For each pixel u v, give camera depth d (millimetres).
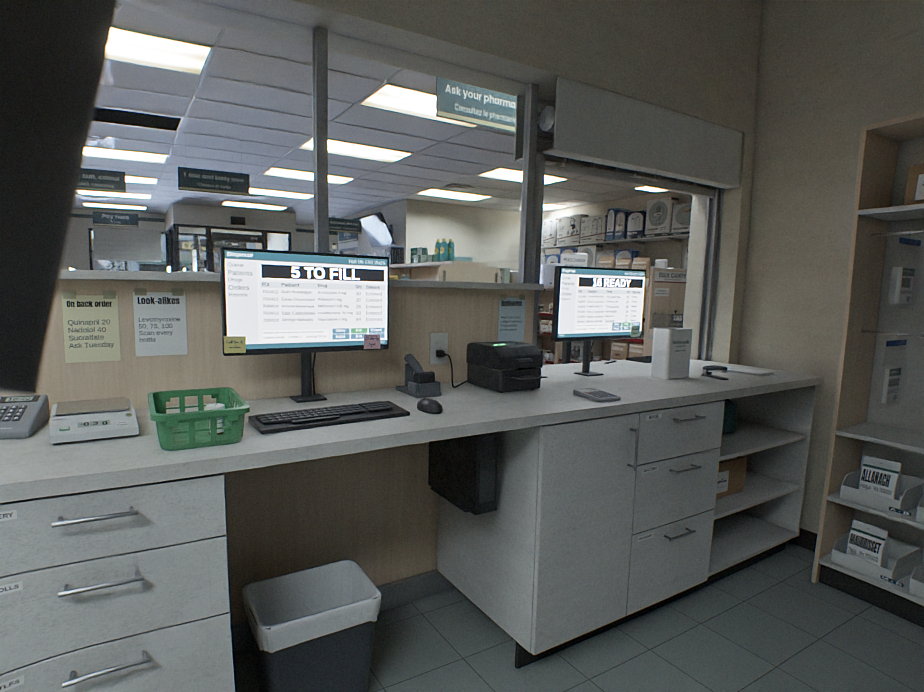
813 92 2621
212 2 1622
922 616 2130
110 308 1554
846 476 2345
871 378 2461
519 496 1800
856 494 2282
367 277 1806
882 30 2400
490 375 2012
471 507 1787
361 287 1800
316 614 1514
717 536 2641
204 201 10481
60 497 1047
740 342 3024
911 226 2308
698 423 2091
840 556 2343
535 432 1713
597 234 9133
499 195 9003
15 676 1047
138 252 12250
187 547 1183
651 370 2461
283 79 4146
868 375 2439
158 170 7590
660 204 8062
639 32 2361
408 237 9630
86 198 10111
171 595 1176
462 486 1829
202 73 3991
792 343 2783
